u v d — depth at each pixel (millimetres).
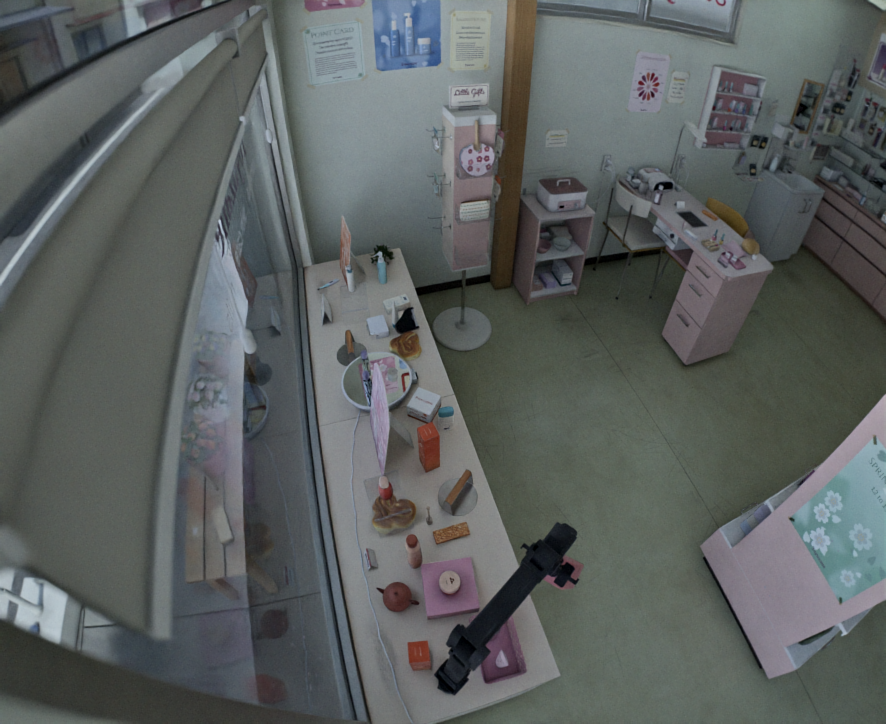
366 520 1442
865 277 3234
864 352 2836
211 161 614
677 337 2714
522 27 2011
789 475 2140
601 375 2684
